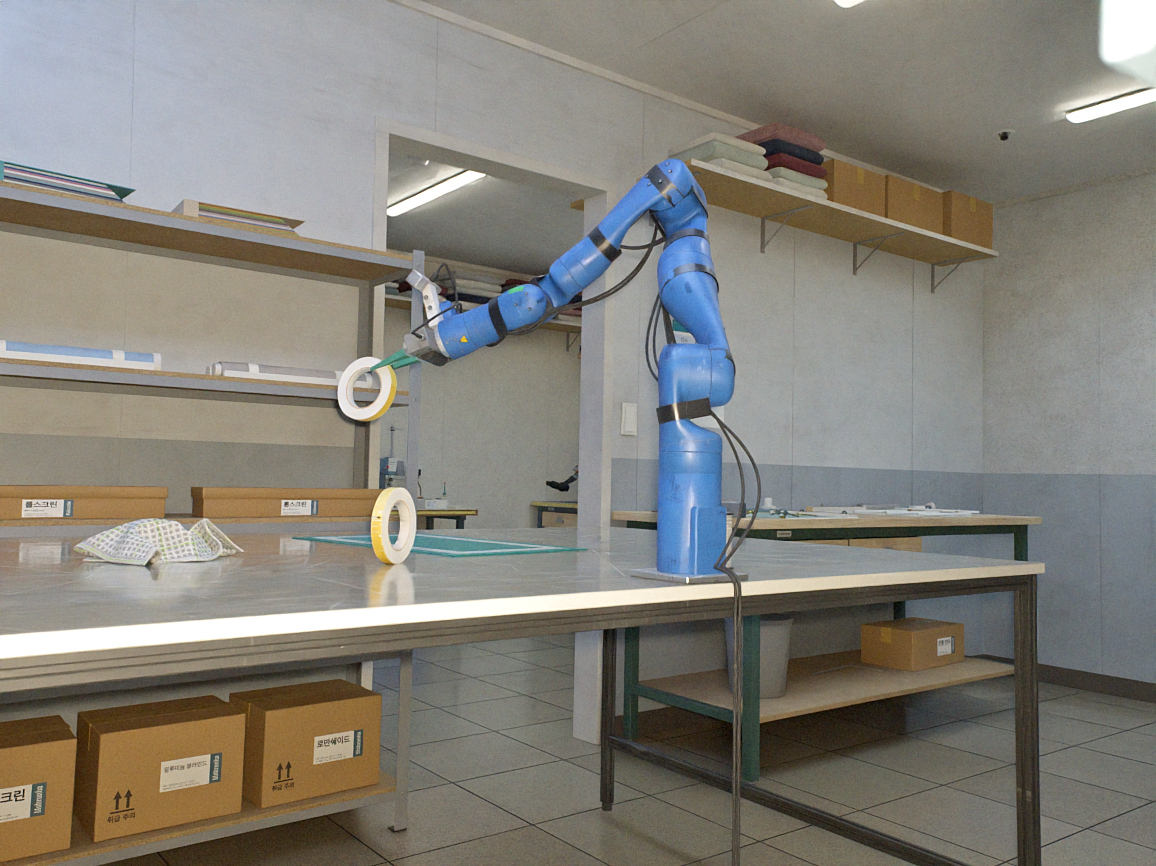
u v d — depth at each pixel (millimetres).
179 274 2626
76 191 2191
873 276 4580
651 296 3696
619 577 1356
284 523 2421
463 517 6126
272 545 1837
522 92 3346
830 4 3060
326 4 2910
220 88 2709
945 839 2637
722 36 3284
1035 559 4888
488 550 1783
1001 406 5065
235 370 2414
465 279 6511
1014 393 5013
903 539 3535
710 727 3751
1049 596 4826
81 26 2500
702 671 3813
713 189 3710
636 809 2800
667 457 1349
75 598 1030
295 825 2627
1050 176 4695
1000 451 5058
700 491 1330
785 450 4158
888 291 4652
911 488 4728
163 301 2599
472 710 3940
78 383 2453
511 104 3316
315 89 2880
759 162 3682
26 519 2134
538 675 4666
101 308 2506
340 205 2918
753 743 3005
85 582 1178
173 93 2631
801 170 3839
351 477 2916
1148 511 4489
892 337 4663
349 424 2916
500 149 3283
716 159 3555
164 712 2396
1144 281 4550
